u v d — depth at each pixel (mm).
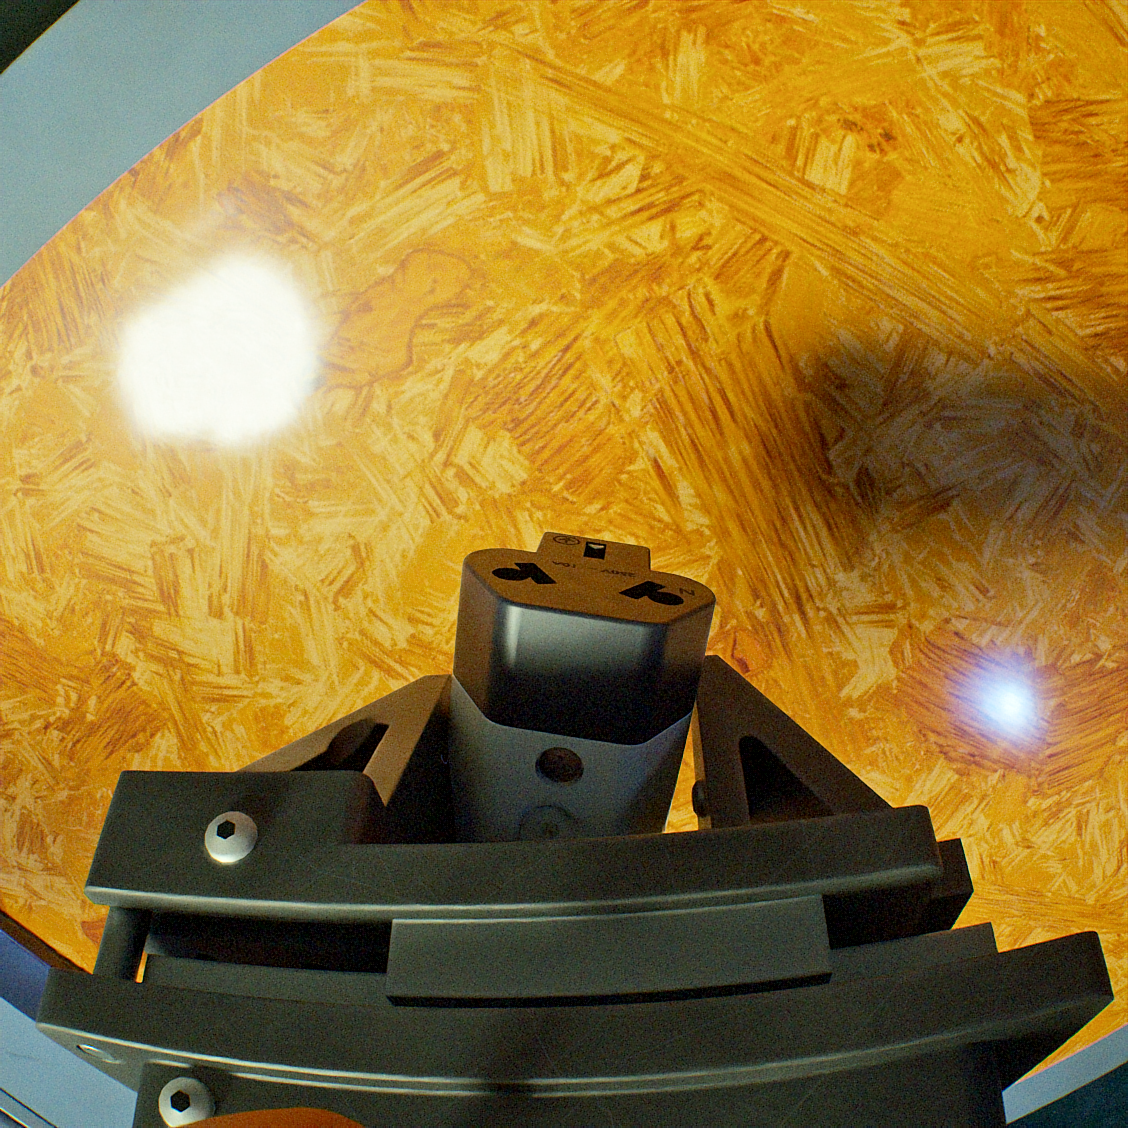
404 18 199
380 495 256
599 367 240
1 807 318
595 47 202
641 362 239
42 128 210
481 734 115
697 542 260
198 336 237
